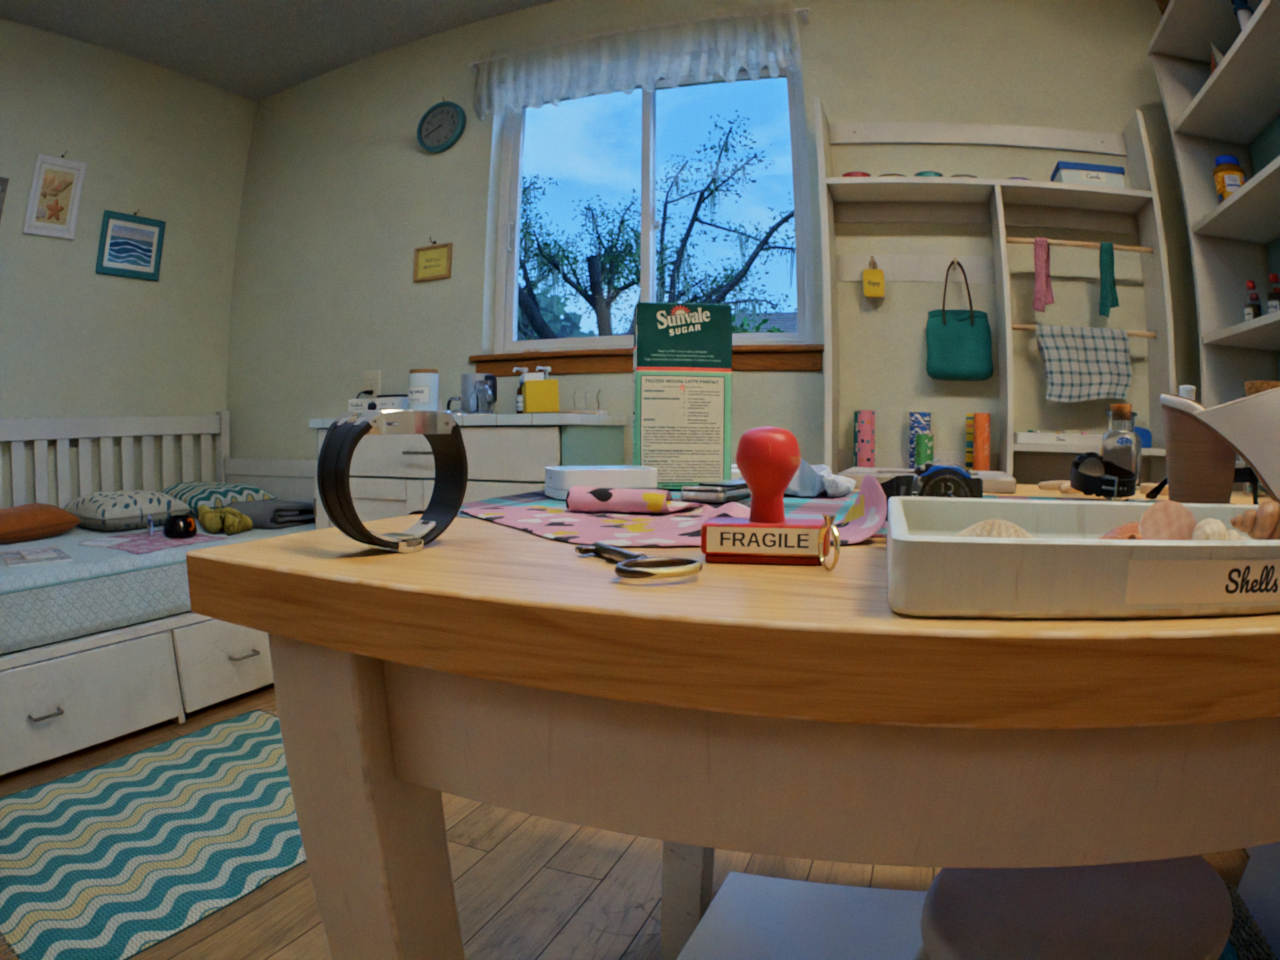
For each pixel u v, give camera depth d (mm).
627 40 2201
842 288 2104
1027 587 212
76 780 1265
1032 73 1830
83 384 2231
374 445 2167
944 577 220
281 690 329
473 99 2392
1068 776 230
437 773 323
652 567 303
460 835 1383
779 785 269
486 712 310
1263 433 352
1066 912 442
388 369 2655
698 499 586
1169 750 215
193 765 1505
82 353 2211
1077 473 640
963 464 2004
